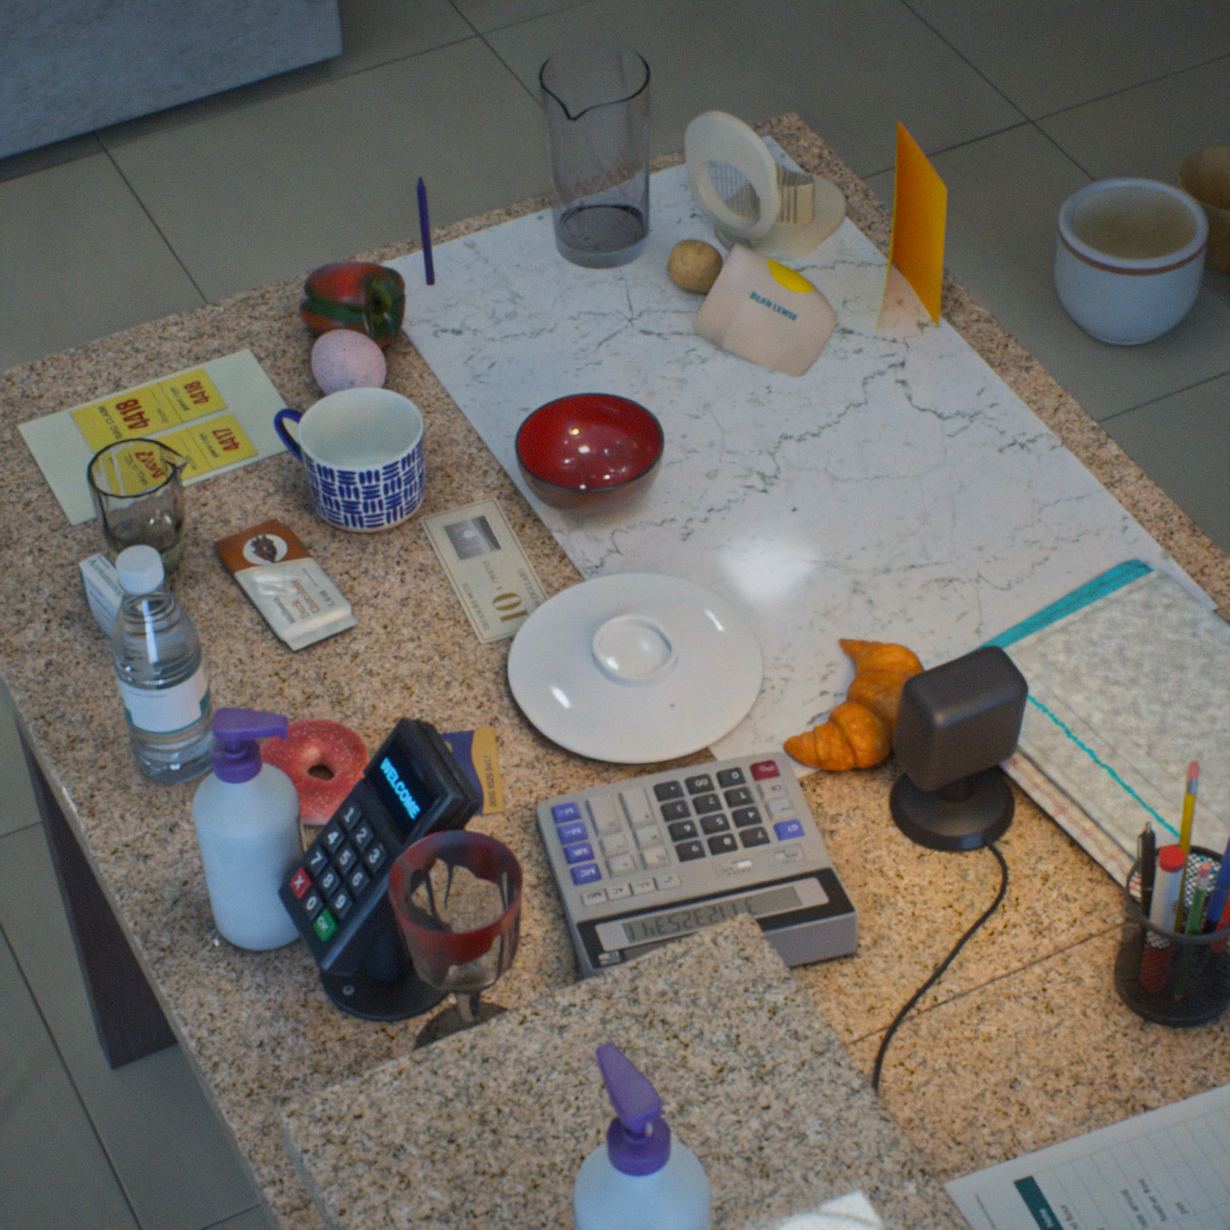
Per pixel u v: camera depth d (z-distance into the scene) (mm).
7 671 2276
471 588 2321
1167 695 2173
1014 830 2125
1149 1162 1917
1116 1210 1892
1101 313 3826
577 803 2139
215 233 4143
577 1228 1550
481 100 4352
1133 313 3812
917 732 2042
